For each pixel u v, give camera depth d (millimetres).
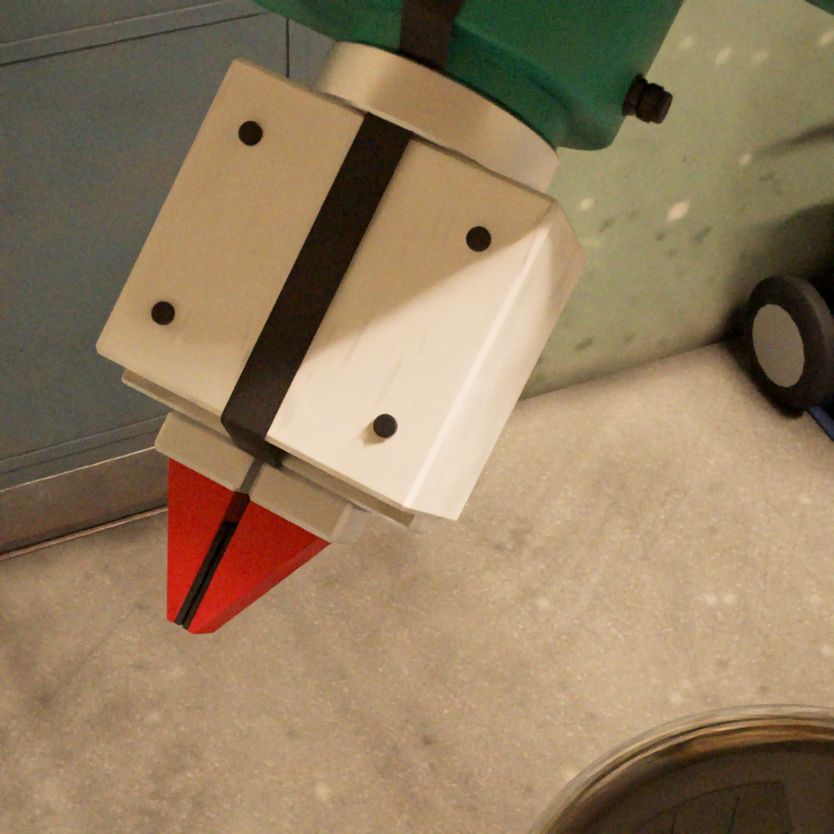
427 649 1940
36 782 1789
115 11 1514
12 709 1855
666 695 1907
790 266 2290
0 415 1828
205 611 403
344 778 1809
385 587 2004
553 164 393
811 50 1980
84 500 1992
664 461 2177
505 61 369
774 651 1959
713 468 2171
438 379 367
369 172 372
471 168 368
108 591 1982
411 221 371
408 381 369
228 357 381
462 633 1959
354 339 373
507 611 1985
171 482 407
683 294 2230
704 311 2280
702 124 1993
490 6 357
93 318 1782
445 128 369
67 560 2013
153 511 2070
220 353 381
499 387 395
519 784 1813
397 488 369
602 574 2033
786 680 1929
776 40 1941
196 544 404
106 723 1847
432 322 369
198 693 1881
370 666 1919
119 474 1985
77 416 1882
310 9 422
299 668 1912
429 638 1951
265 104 382
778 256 2260
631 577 2032
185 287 385
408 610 1980
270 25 1600
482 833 1767
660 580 2030
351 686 1897
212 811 1773
